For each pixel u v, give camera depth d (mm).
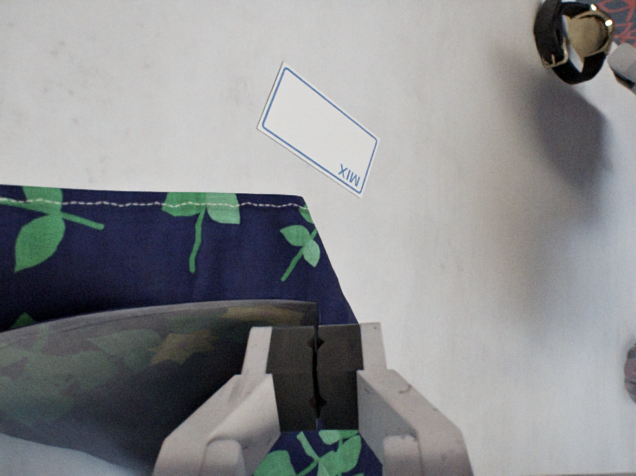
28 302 176
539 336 395
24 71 178
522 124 388
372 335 112
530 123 396
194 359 175
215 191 223
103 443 171
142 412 175
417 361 304
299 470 225
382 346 109
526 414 379
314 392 113
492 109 363
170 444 89
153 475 83
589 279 452
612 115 494
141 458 181
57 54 185
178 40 215
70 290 184
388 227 292
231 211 227
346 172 271
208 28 224
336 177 267
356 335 113
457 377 328
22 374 143
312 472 228
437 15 326
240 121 232
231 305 135
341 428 112
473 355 340
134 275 199
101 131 194
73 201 186
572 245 434
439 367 317
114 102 197
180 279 211
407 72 306
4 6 175
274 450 218
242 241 229
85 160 190
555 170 419
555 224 416
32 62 180
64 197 184
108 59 196
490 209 357
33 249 177
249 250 231
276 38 246
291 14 253
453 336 327
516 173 381
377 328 114
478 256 347
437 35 326
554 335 409
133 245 199
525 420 378
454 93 335
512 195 376
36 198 178
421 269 309
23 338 130
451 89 333
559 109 426
